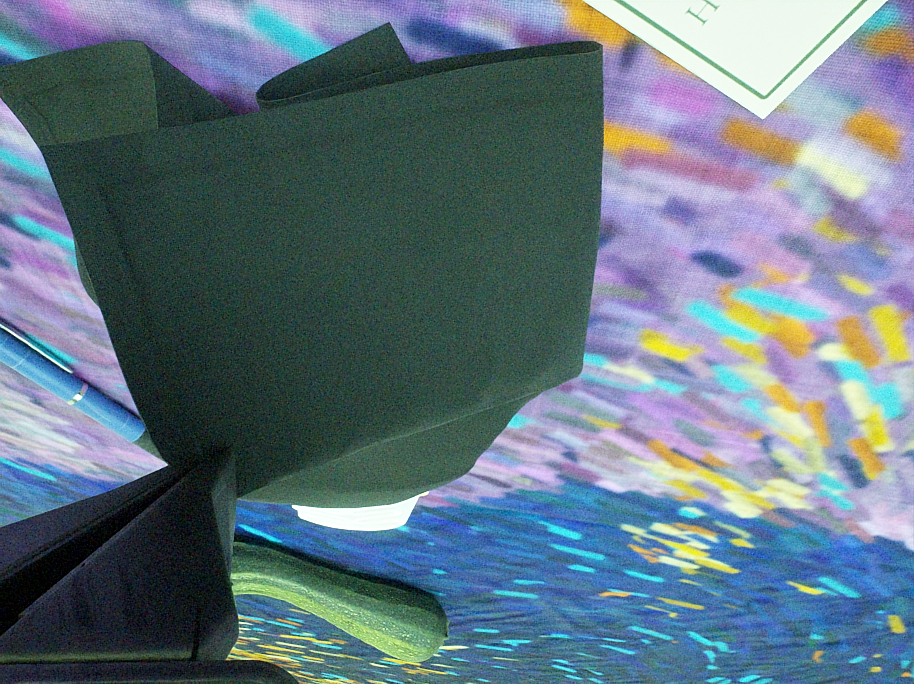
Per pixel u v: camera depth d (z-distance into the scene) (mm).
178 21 143
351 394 146
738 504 275
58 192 113
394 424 152
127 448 304
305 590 363
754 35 129
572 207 148
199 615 63
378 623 370
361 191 143
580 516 301
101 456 314
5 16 146
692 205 163
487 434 218
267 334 138
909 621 350
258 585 356
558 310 161
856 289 178
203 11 140
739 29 129
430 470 225
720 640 409
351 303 146
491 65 133
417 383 152
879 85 135
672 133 149
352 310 146
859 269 172
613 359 213
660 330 199
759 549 305
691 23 129
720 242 171
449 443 218
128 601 67
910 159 147
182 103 131
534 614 412
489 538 332
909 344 191
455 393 158
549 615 410
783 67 133
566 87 132
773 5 125
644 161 155
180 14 141
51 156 112
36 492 359
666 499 279
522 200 146
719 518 286
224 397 132
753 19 127
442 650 502
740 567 323
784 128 145
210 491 106
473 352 156
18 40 151
